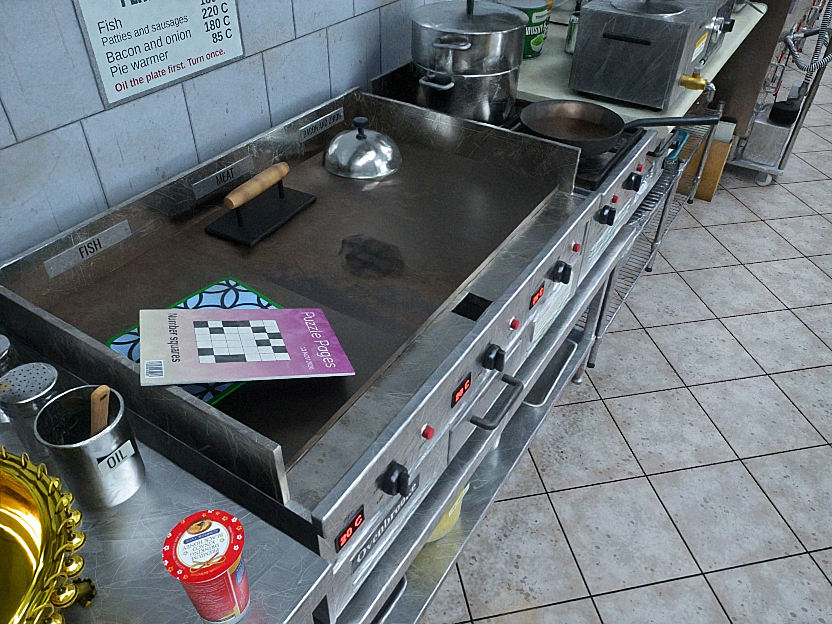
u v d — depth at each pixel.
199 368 0.788
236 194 1.123
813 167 3.418
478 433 1.200
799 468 1.887
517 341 1.191
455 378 0.922
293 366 0.830
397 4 1.599
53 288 0.990
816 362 2.241
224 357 0.820
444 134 1.422
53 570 0.507
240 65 1.238
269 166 1.309
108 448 0.677
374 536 0.895
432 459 1.003
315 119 1.381
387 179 1.340
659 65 1.584
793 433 1.990
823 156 3.520
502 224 1.209
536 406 1.760
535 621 1.527
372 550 0.914
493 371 1.124
